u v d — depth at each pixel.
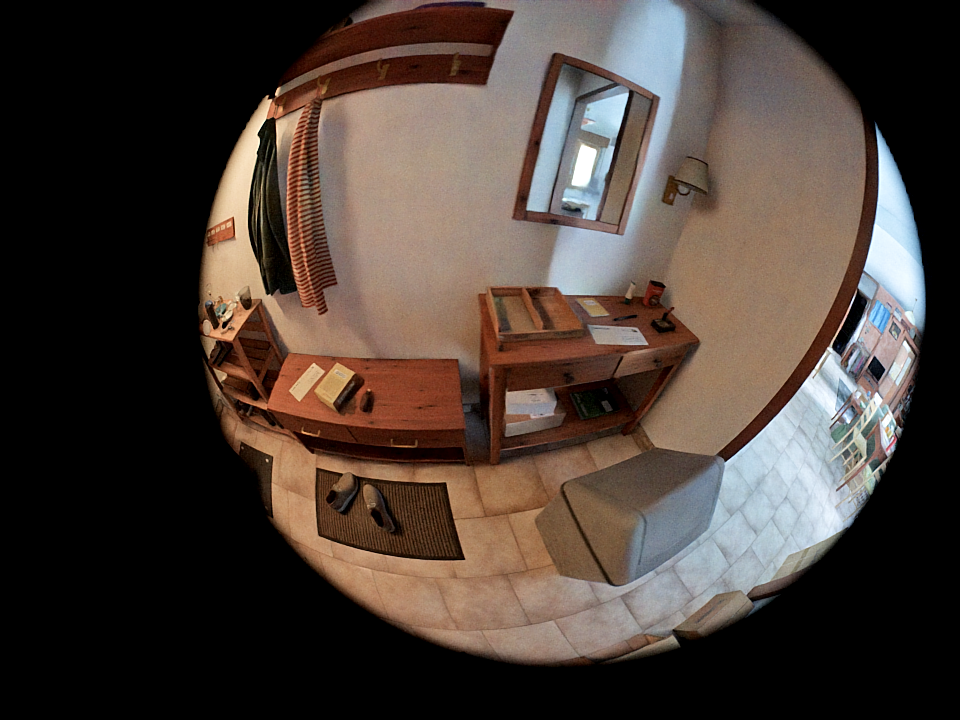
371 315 0.824
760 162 0.668
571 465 1.180
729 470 1.178
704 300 1.052
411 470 0.887
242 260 0.330
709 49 0.553
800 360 0.581
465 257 0.869
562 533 0.552
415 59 0.368
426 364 0.991
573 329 0.825
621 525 0.317
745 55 0.442
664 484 0.418
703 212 1.019
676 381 1.194
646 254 1.161
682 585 0.474
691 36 0.502
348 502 0.538
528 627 0.279
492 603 0.383
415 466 0.916
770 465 1.161
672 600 0.392
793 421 1.603
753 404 0.756
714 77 0.673
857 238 0.321
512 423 1.014
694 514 0.374
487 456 1.116
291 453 0.514
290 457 0.488
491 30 0.341
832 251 0.444
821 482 0.800
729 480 1.101
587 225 0.946
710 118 0.825
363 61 0.272
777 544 0.483
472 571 0.523
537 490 1.008
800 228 0.566
